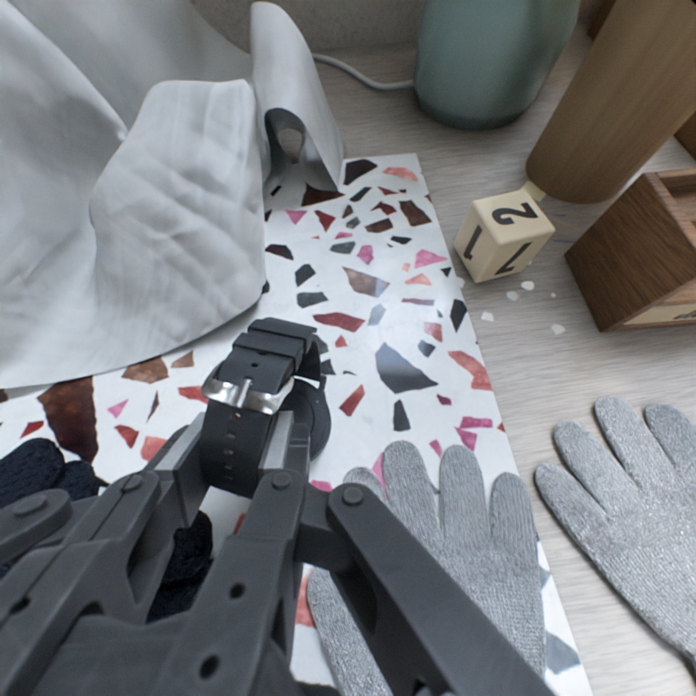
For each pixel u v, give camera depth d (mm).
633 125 176
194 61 238
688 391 164
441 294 191
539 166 222
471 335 179
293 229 215
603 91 174
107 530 63
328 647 119
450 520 137
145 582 71
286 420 109
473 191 229
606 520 136
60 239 180
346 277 197
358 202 225
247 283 169
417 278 196
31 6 156
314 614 127
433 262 201
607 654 122
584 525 135
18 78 140
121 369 175
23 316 166
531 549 132
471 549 132
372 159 244
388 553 59
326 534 70
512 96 232
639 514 137
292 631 65
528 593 125
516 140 252
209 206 152
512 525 135
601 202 221
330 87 289
